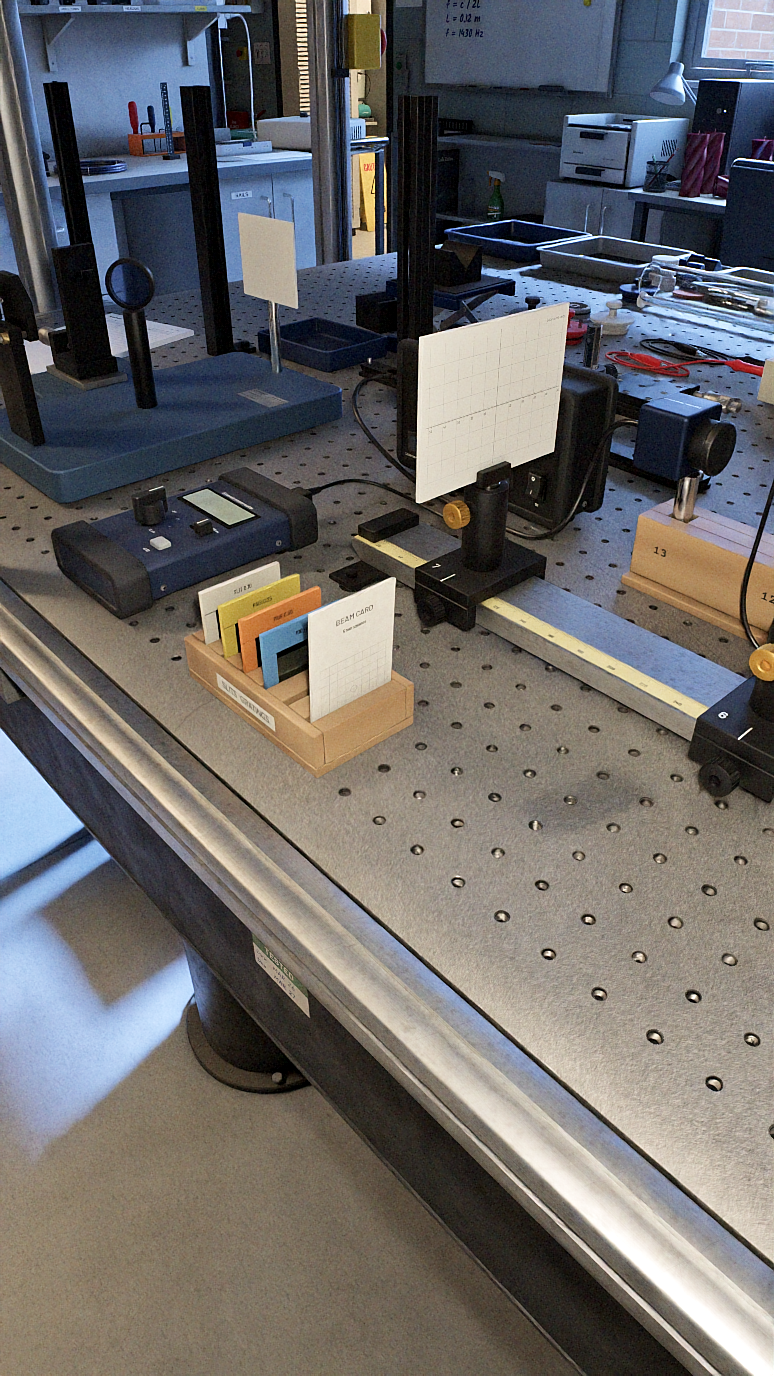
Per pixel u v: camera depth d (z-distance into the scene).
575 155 3.663
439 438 0.460
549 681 0.498
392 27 4.581
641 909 0.370
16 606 0.563
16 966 1.410
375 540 0.573
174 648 0.525
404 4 4.469
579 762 0.444
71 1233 1.088
